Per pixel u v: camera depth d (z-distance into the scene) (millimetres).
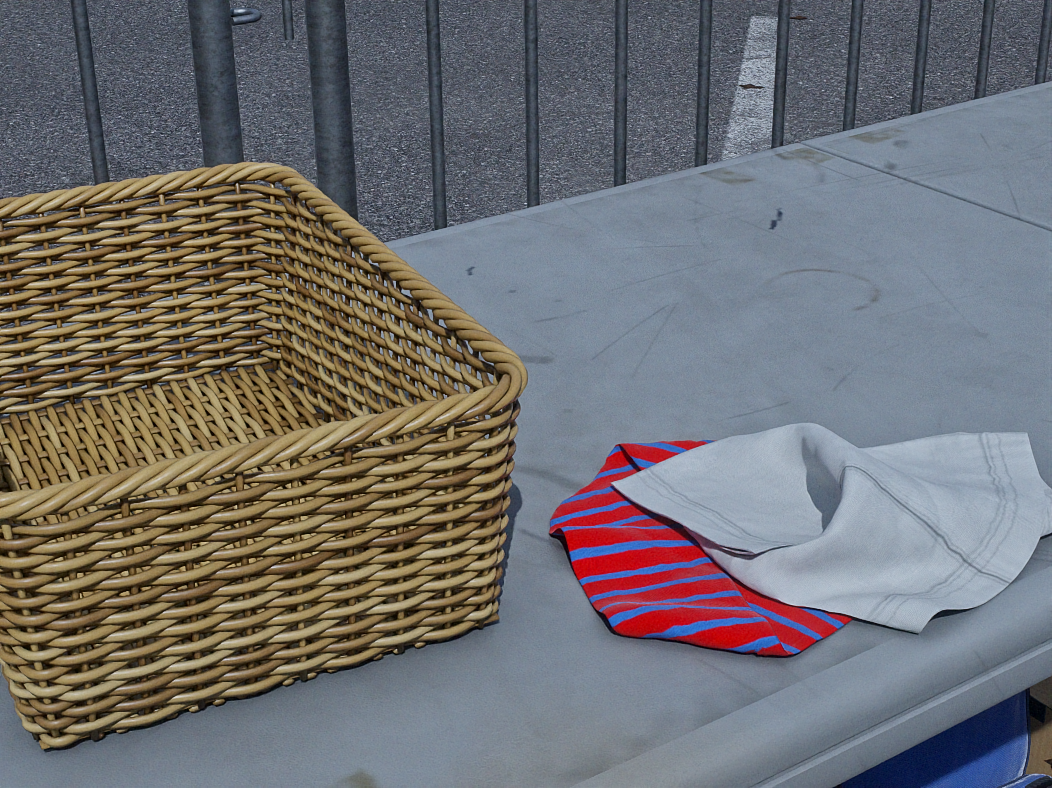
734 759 686
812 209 1272
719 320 1083
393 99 4255
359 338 888
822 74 4410
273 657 713
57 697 674
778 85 1960
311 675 730
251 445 653
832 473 800
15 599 644
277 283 993
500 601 787
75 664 665
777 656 743
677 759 679
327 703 717
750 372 1011
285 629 710
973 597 781
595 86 4337
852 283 1137
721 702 713
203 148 1559
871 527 774
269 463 659
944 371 1008
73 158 3849
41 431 941
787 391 986
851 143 1420
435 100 1686
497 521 736
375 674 735
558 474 898
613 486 873
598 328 1074
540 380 1005
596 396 984
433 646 754
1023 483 850
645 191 1316
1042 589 789
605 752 684
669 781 670
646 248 1203
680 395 984
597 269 1167
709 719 702
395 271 828
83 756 686
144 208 958
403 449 685
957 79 4346
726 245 1206
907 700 739
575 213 1272
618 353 1039
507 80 4403
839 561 777
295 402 972
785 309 1098
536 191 1801
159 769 678
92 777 674
